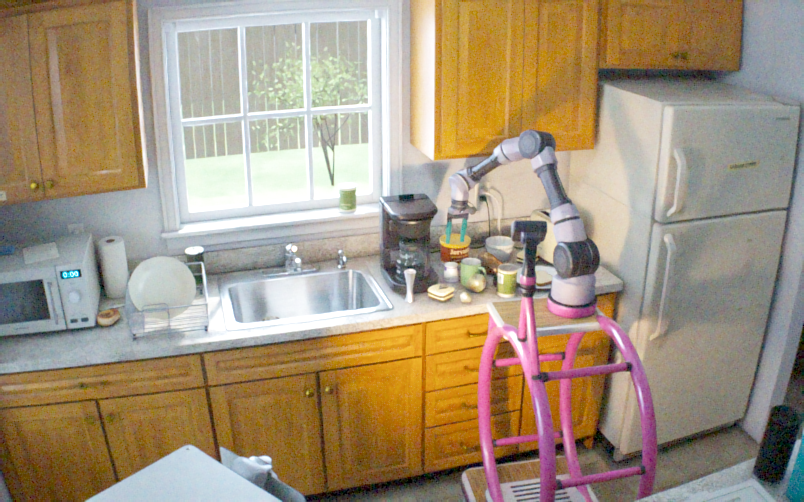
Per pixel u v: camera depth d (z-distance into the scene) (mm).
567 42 2888
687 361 3101
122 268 2833
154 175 2888
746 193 2879
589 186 3278
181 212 3052
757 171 2859
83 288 2523
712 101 2759
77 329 2585
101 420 2551
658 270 2858
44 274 2456
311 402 2775
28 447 2475
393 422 2926
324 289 3119
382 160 3240
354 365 2776
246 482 1875
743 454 3260
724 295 3037
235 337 2568
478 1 2724
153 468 1905
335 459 2904
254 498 1815
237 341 2568
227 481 1875
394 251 3020
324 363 2733
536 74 2897
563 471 2951
